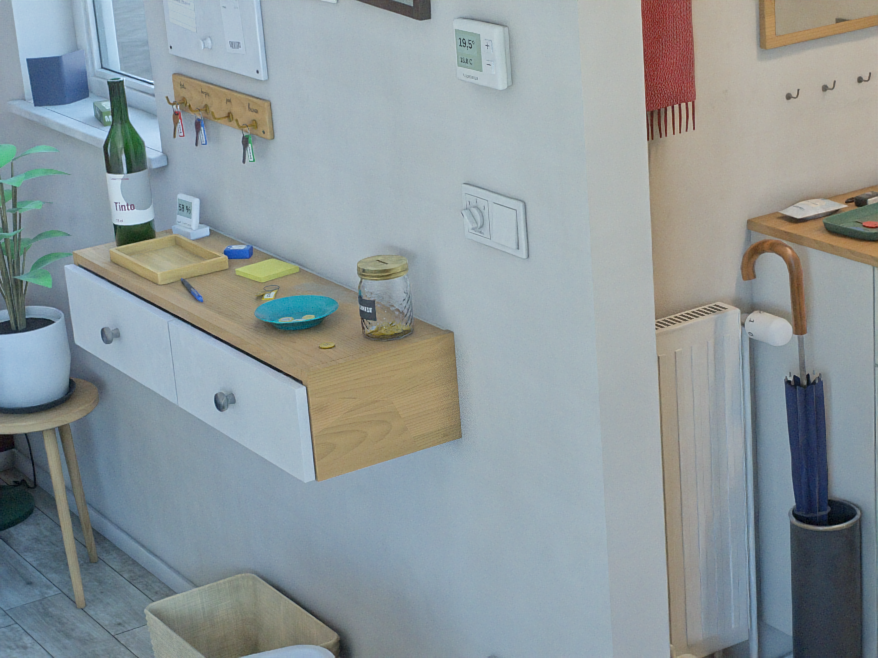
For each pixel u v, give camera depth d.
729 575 3.495
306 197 3.371
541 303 2.838
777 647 3.723
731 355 3.381
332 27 3.161
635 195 2.724
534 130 2.753
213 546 4.072
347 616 3.615
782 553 3.586
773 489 3.565
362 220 3.225
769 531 3.603
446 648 3.323
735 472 3.447
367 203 3.198
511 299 2.903
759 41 3.369
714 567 3.472
